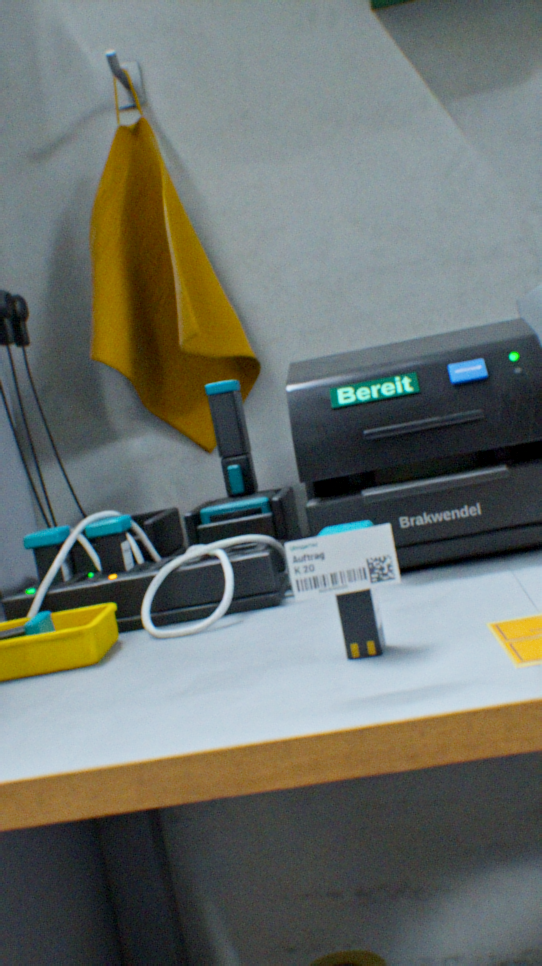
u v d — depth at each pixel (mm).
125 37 1297
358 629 669
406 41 1264
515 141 1260
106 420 1335
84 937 1260
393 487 895
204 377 1318
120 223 1264
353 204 1284
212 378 1317
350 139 1279
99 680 752
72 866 1263
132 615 916
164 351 1309
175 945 1292
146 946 1291
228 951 1372
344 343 1298
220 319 1255
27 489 1344
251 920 1366
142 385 1280
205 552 923
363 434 915
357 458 930
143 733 598
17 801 557
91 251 1271
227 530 1102
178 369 1316
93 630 807
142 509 1339
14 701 737
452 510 926
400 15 1262
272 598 902
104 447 1338
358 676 631
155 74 1296
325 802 1344
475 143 1265
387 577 595
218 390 1167
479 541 925
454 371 935
